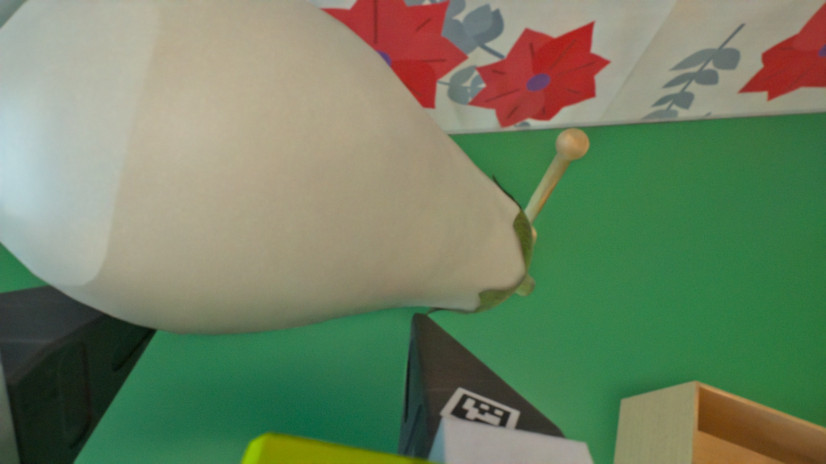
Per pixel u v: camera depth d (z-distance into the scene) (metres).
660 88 0.300
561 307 0.260
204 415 0.218
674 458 0.180
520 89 0.282
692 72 0.291
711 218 0.298
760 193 0.311
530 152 0.310
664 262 0.279
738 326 0.264
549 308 0.259
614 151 0.317
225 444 0.214
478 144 0.309
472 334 0.248
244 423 0.218
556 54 0.260
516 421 0.085
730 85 0.308
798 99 0.334
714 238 0.291
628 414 0.226
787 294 0.277
